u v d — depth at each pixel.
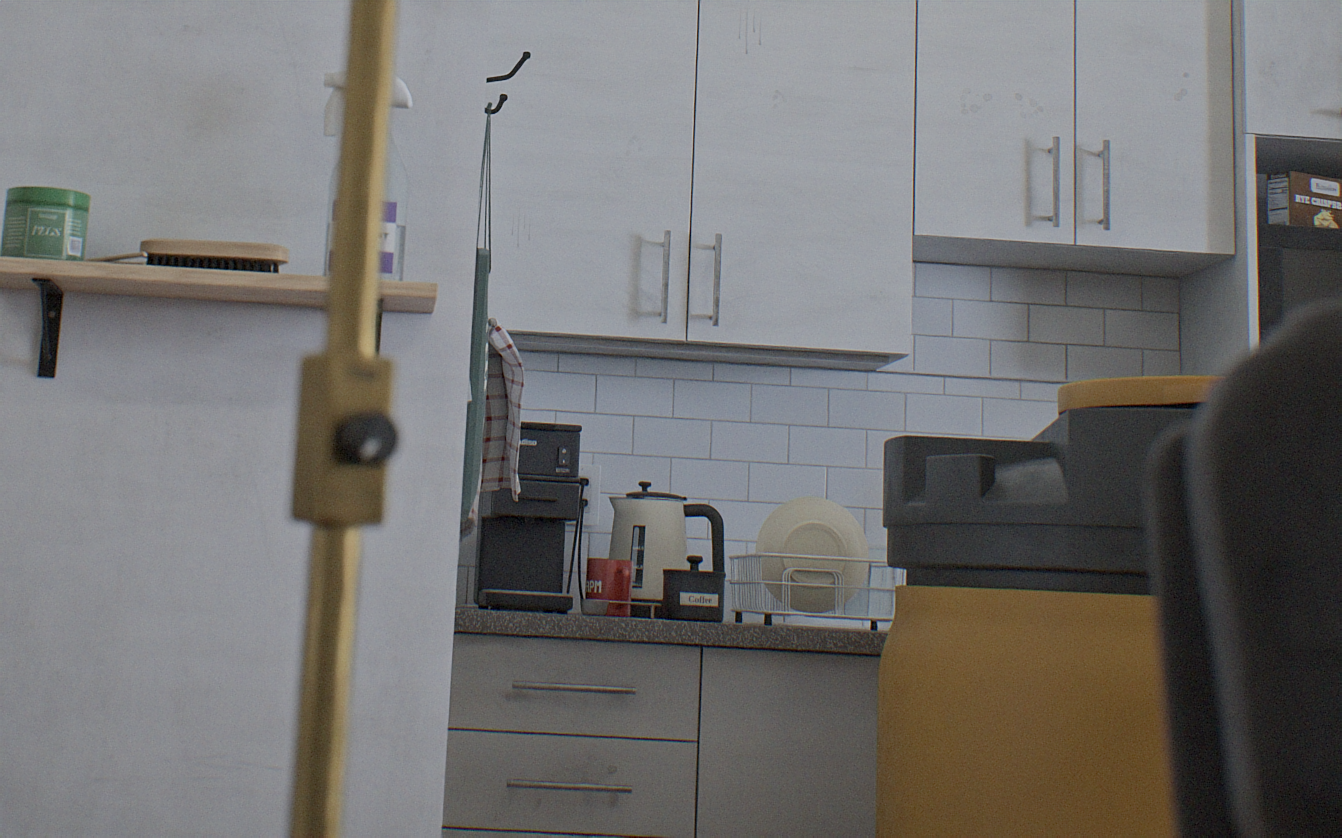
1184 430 0.995
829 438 4.669
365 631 2.754
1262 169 4.807
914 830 3.207
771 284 4.409
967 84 4.521
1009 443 3.366
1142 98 4.535
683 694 3.966
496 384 3.672
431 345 2.835
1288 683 0.847
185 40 2.904
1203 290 4.643
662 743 3.946
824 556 4.133
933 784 3.179
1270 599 0.864
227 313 2.830
